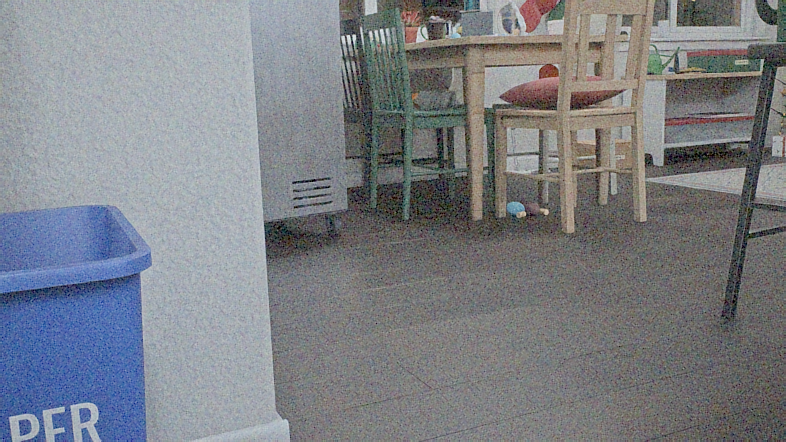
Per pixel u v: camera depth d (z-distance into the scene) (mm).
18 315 657
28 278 645
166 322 1091
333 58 2819
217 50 1064
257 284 1141
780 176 4148
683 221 3049
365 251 2708
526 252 2612
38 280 648
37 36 966
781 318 1845
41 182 993
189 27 1043
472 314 1956
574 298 2064
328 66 2811
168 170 1060
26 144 979
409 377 1559
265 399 1174
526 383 1510
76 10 980
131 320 708
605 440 1267
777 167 4515
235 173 1101
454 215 3347
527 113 3020
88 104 1003
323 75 2804
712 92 5424
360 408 1421
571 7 2738
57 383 682
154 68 1032
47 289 663
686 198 3583
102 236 991
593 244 2698
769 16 1873
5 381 663
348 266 2500
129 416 721
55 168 998
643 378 1515
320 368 1624
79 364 687
